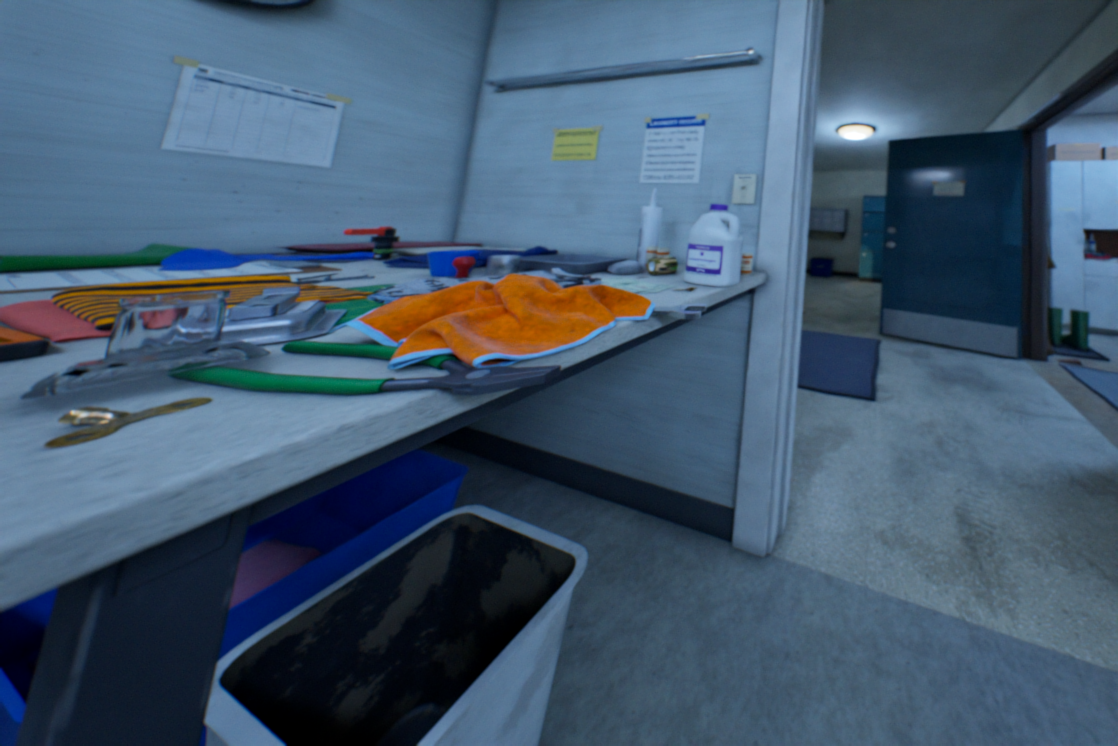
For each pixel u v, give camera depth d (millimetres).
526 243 1057
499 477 928
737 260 623
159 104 681
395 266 661
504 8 1225
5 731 366
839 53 1798
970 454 1106
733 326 830
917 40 1645
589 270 678
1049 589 692
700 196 901
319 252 777
